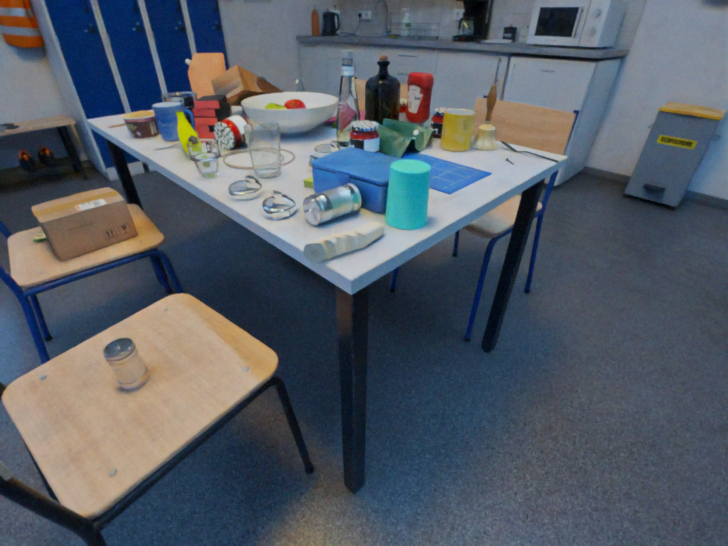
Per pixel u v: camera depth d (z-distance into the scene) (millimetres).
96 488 540
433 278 1766
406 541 871
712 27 2159
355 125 905
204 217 2296
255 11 3526
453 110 996
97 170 3019
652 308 1589
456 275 1788
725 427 1114
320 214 604
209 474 998
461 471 1010
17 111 2631
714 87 2272
